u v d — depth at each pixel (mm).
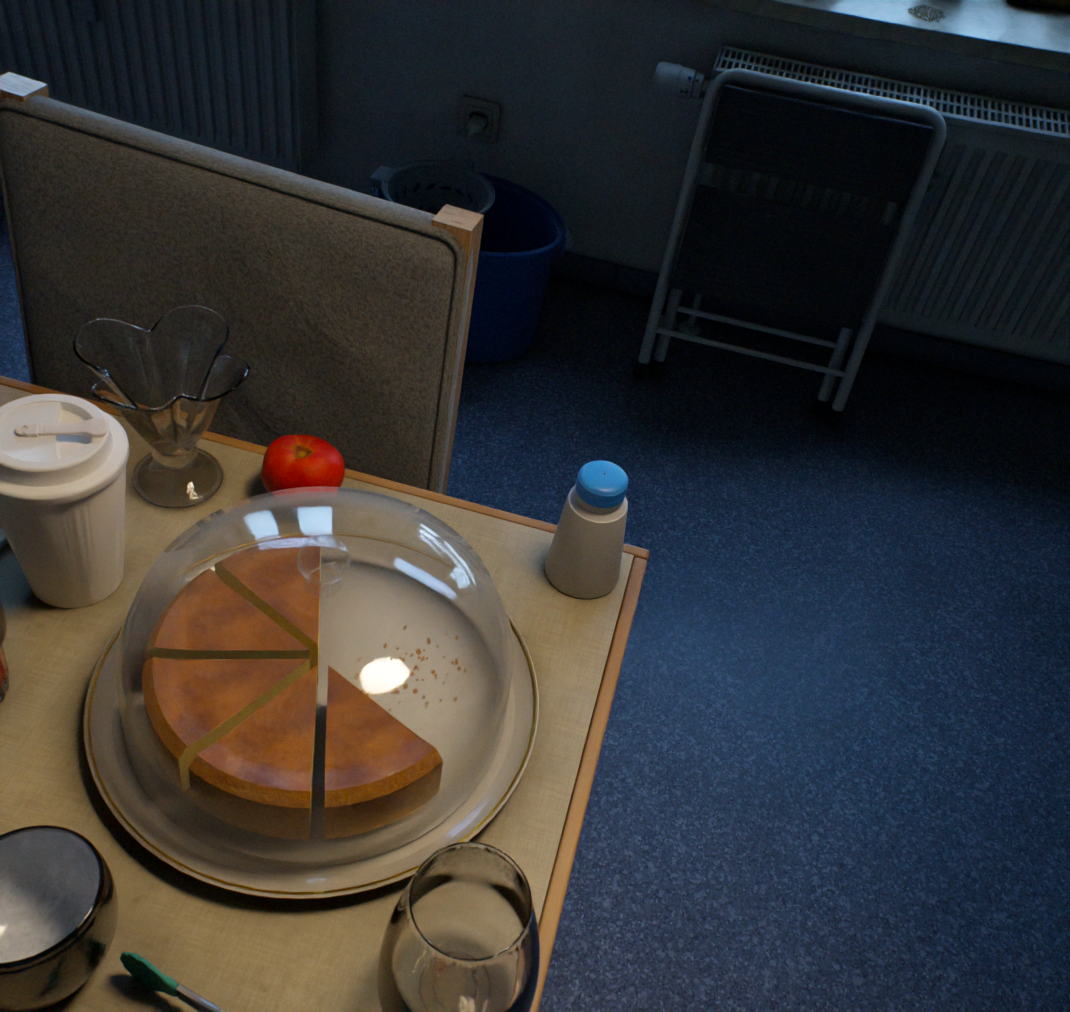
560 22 2242
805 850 1670
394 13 2313
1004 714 1881
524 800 819
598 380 2352
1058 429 2399
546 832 804
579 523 907
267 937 736
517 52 2299
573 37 2253
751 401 2359
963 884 1666
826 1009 1521
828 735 1810
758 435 2288
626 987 1506
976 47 2074
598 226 2495
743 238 2166
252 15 2252
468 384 2296
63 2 2339
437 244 989
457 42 2316
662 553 2037
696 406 2329
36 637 870
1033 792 1786
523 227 2351
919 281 2269
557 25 2247
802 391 2400
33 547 833
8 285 2335
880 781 1765
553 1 2221
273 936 737
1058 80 2109
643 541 2052
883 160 2056
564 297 2537
